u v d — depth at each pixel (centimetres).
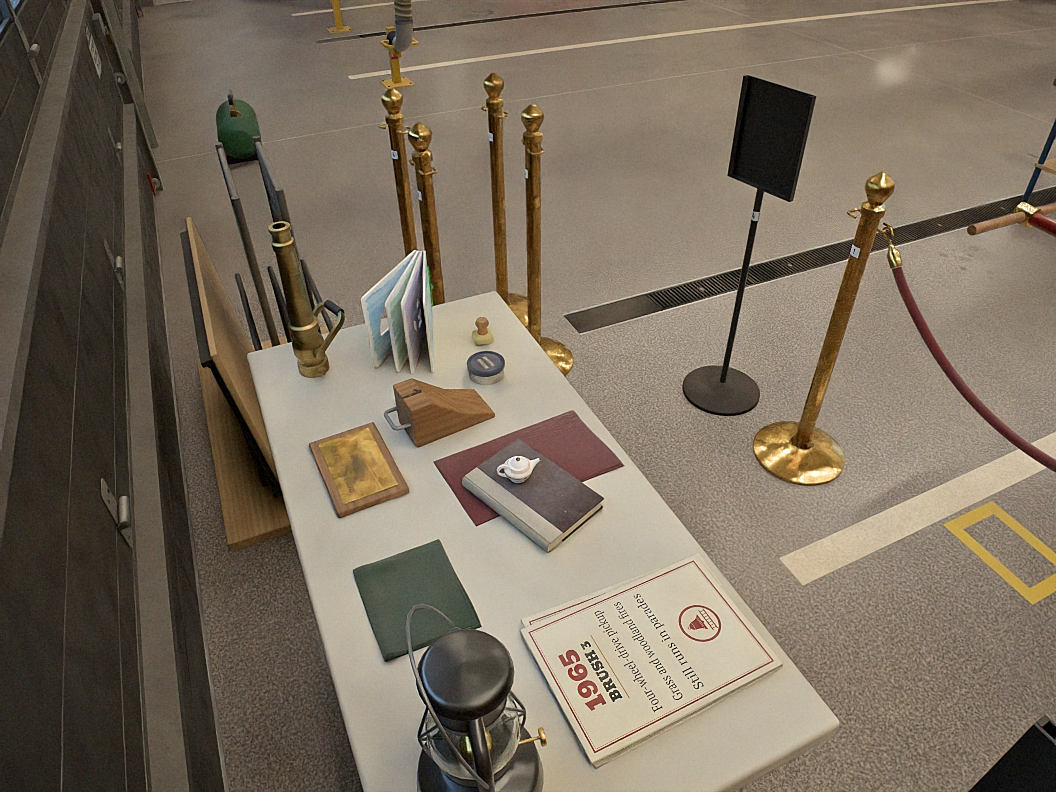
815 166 424.2
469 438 138.9
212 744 157.2
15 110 147.8
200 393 266.9
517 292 318.2
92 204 207.4
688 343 287.8
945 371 175.2
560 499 123.2
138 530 148.7
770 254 342.6
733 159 216.0
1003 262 336.6
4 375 89.0
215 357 179.5
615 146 449.2
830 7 761.3
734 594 111.2
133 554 141.6
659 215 374.9
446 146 452.1
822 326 296.2
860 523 216.1
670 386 267.2
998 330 293.3
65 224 166.2
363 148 451.8
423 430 135.0
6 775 68.8
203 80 575.0
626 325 297.8
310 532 121.5
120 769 99.3
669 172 417.6
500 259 286.6
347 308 310.0
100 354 165.0
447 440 138.6
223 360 185.6
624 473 131.4
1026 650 182.2
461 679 70.4
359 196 396.9
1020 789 62.8
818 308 306.5
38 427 109.5
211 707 167.9
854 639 186.2
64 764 82.4
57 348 131.9
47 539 99.6
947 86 547.9
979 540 210.2
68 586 102.1
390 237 359.3
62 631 94.8
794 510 220.5
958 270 330.8
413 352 153.4
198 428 252.0
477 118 491.2
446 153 443.1
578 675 99.7
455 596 111.0
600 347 286.3
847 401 259.6
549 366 156.0
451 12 745.3
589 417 143.2
